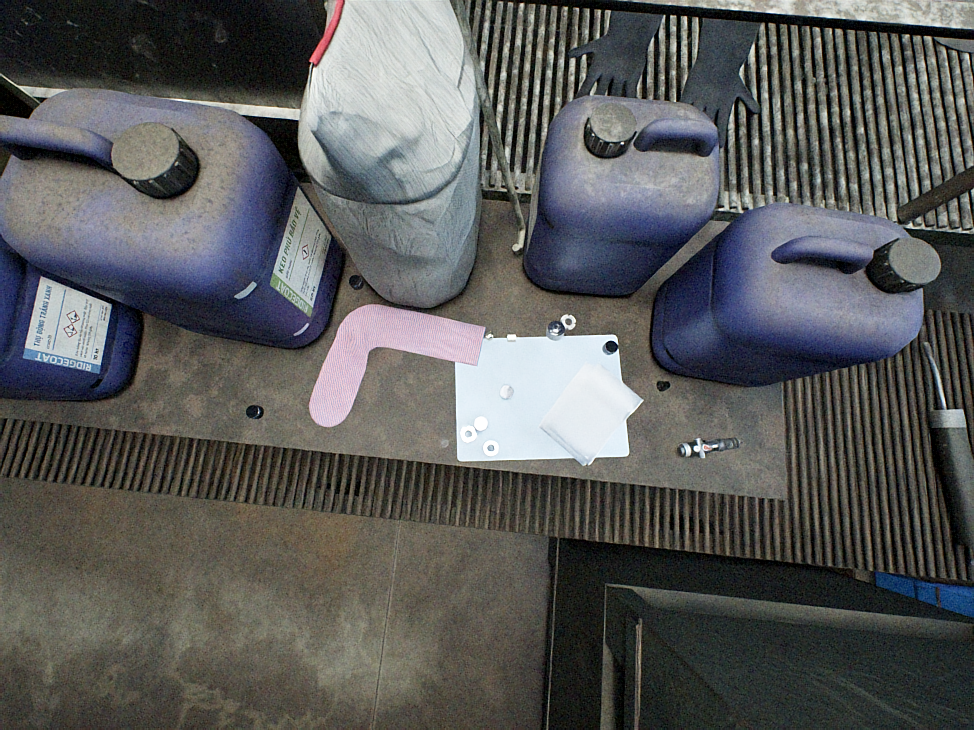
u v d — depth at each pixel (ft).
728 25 2.949
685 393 2.455
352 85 1.044
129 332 2.395
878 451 3.393
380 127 1.153
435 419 2.424
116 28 1.784
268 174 1.643
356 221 1.595
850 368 3.541
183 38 1.798
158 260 1.453
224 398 2.449
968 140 2.775
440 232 1.700
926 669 1.667
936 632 2.343
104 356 2.232
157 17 1.716
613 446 2.379
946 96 2.858
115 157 1.364
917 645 1.924
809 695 1.368
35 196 1.463
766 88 2.859
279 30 1.717
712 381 2.470
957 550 3.244
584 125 1.724
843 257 1.493
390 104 1.172
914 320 1.567
